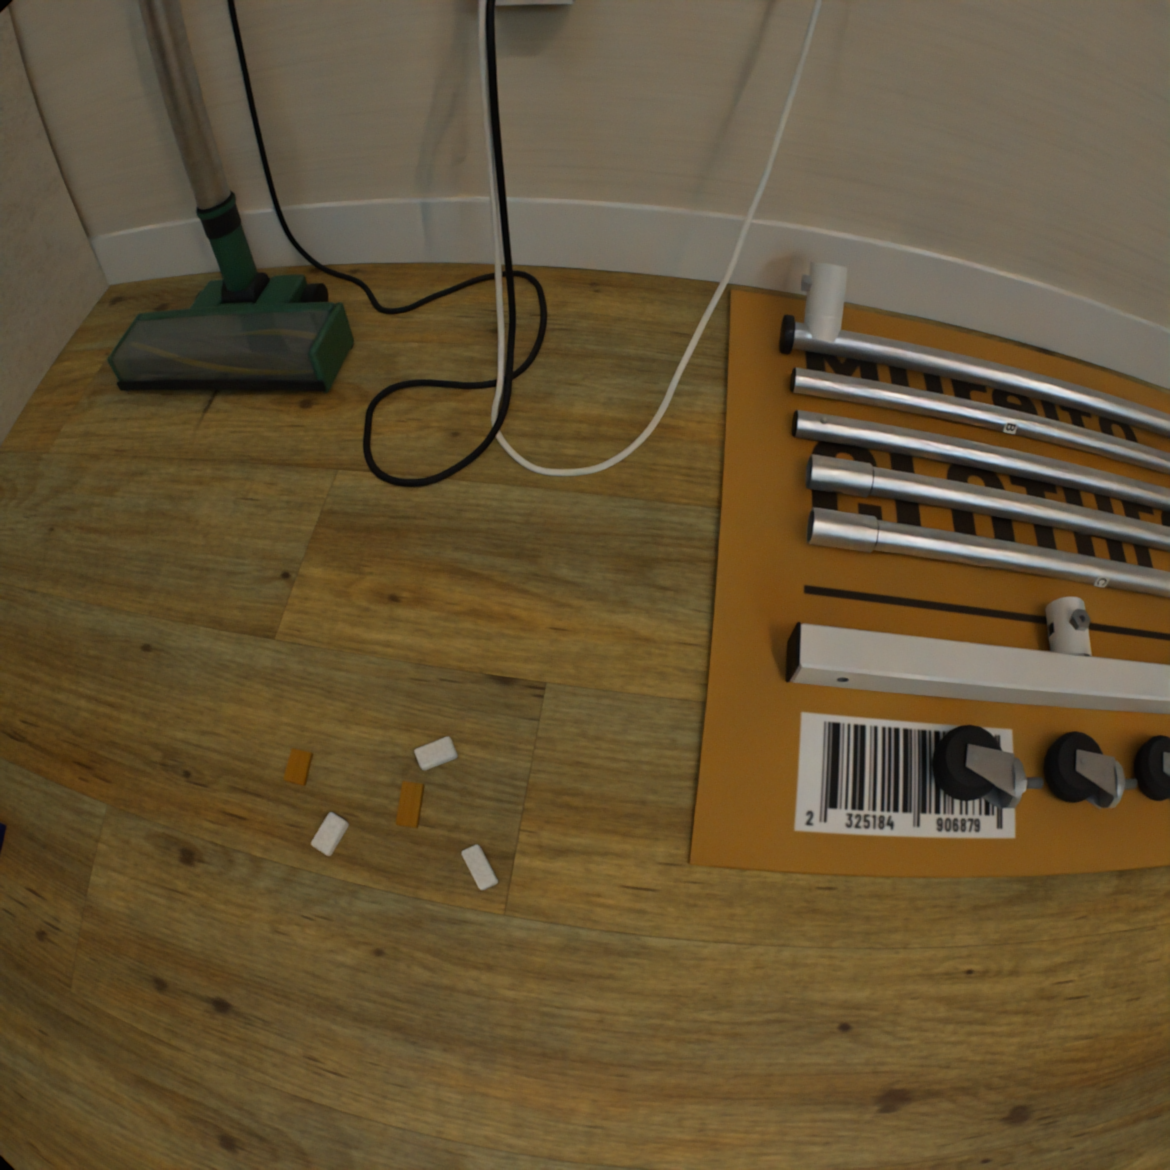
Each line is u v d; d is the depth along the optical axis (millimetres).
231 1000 374
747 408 602
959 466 575
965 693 461
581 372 631
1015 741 454
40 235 592
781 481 564
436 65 524
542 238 680
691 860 424
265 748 463
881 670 451
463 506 560
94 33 439
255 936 398
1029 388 598
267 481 576
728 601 512
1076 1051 340
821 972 390
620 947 403
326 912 409
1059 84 419
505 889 421
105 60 473
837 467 539
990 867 411
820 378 593
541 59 515
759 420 595
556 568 532
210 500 568
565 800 449
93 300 729
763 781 448
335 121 577
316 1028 370
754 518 546
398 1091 352
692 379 627
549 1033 376
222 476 580
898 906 409
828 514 517
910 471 571
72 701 474
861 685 469
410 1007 381
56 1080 318
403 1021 376
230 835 431
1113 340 629
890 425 571
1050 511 527
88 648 498
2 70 408
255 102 551
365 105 562
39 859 407
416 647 502
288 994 380
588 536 546
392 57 516
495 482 571
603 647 502
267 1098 341
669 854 432
